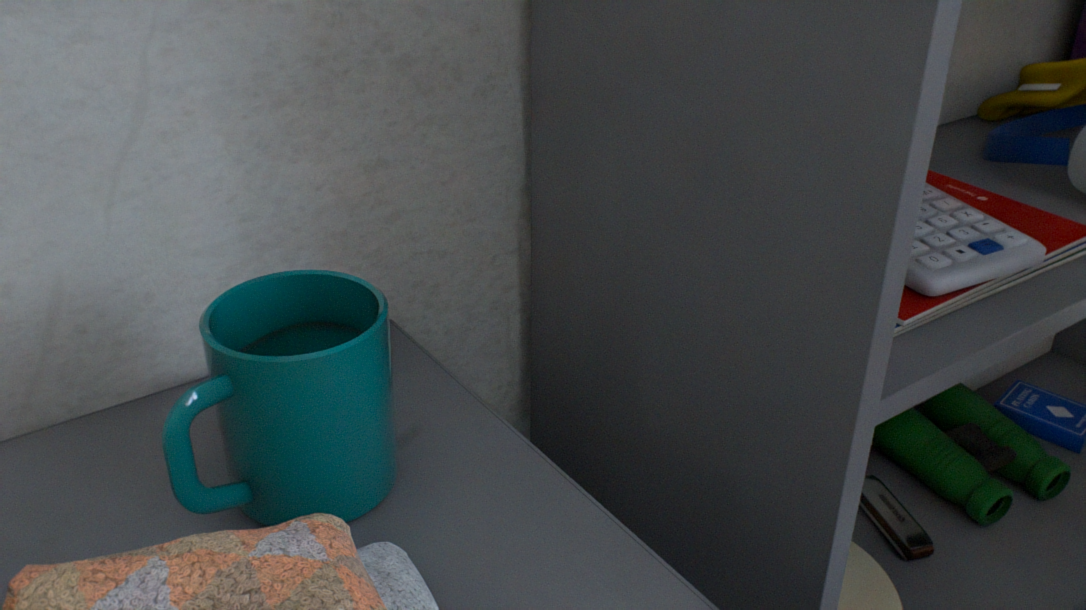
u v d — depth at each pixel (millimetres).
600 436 669
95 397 559
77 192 509
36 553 448
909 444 972
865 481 953
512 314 717
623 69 544
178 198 541
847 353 467
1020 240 606
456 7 591
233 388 425
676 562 635
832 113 436
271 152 561
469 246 669
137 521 467
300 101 559
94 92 494
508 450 516
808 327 483
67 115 491
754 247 498
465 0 593
